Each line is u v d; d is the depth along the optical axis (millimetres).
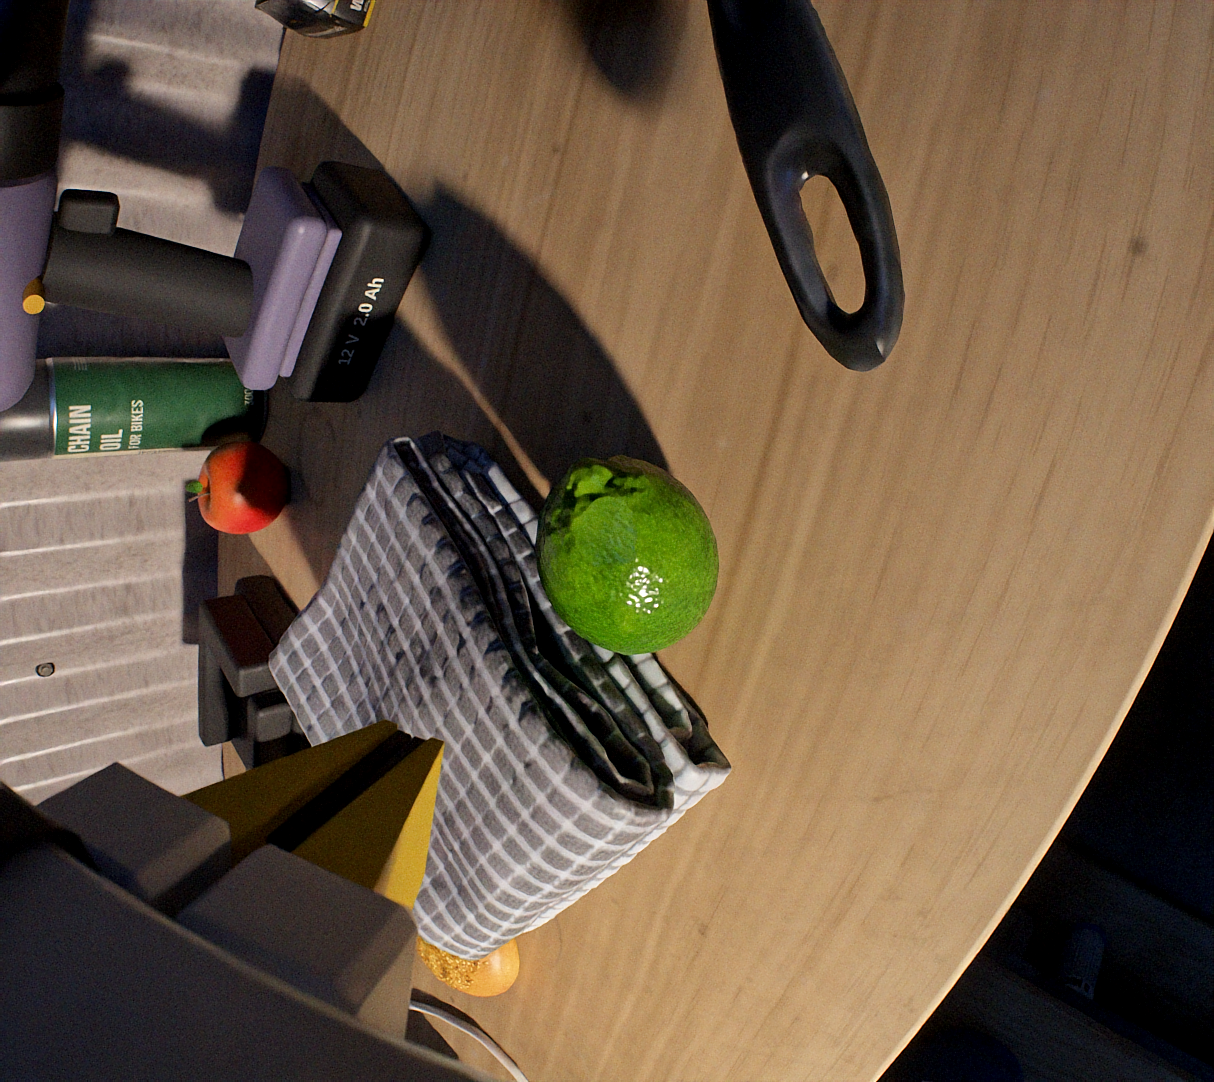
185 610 564
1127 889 841
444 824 246
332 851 53
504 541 252
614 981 301
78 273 231
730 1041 261
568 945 318
